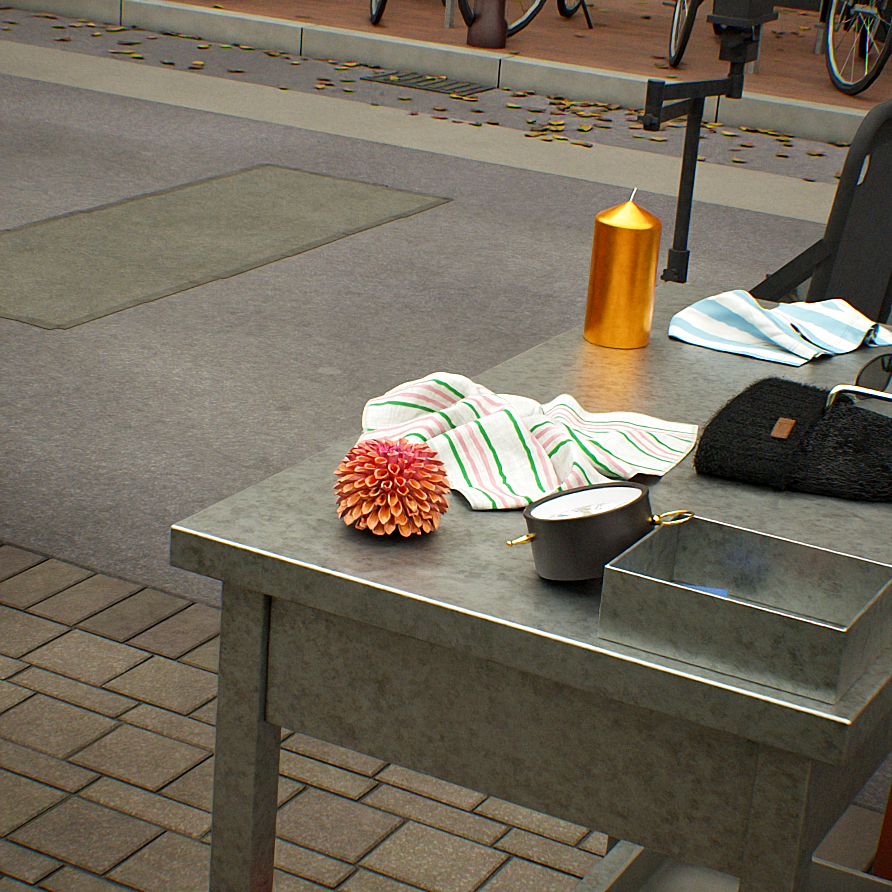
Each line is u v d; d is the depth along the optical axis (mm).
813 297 2930
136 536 3825
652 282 2150
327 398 4677
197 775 2992
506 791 1564
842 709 1384
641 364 2109
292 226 6200
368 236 6158
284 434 4424
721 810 1478
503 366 2067
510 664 1485
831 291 3009
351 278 5686
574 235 6370
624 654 1441
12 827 2820
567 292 5718
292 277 5649
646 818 1511
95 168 6757
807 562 1518
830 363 2164
